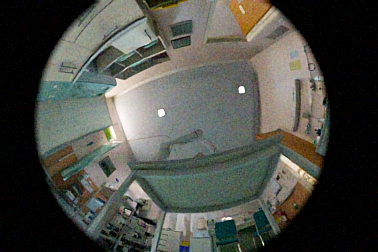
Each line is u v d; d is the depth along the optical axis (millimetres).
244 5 514
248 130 2479
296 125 949
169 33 897
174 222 2359
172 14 555
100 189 800
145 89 2784
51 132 399
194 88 2345
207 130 2639
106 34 293
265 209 281
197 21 711
